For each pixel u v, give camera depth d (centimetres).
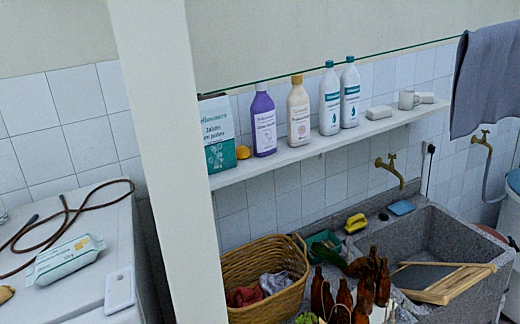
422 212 175.4
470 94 100.6
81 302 62.3
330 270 143.1
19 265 74.3
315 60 134.5
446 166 196.3
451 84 176.1
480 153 208.3
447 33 163.3
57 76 97.6
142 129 45.0
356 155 160.8
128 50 41.3
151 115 44.9
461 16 164.0
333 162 155.6
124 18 40.1
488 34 97.2
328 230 160.2
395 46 151.0
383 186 176.5
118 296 60.6
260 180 140.4
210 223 54.2
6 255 78.2
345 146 155.9
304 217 158.0
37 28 92.1
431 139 178.9
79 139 105.2
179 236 52.4
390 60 152.2
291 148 126.5
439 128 182.8
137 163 115.4
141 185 118.4
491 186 226.5
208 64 115.9
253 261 139.4
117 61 103.3
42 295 65.2
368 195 173.4
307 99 121.9
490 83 105.2
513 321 211.4
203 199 52.3
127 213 88.5
